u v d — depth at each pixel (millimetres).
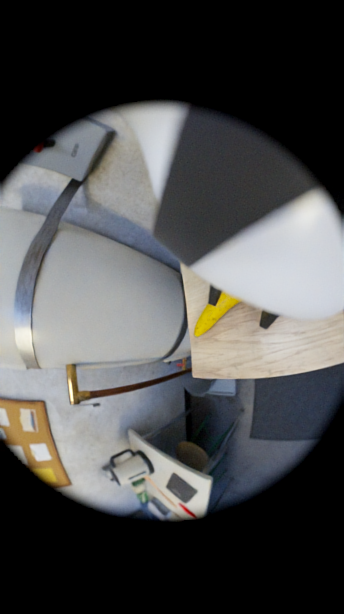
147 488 382
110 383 658
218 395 921
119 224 410
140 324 327
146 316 335
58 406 411
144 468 377
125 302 289
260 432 553
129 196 305
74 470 280
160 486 326
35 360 185
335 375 265
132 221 406
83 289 222
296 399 449
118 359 341
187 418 1011
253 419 639
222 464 642
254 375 152
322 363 76
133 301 304
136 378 789
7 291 116
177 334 442
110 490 316
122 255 311
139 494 334
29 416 274
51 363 223
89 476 309
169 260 665
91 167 176
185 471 280
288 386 527
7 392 240
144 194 305
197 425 981
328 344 74
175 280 454
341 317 61
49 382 423
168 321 394
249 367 161
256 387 706
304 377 453
